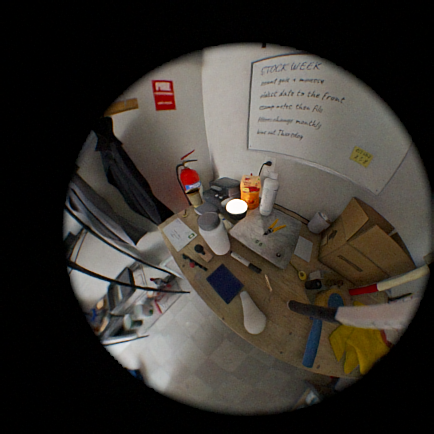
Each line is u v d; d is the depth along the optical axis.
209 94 0.228
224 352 0.462
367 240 0.138
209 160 0.634
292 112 0.191
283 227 0.371
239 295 0.223
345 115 0.099
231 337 0.577
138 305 0.392
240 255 0.309
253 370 0.344
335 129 0.154
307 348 0.105
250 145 0.387
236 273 0.266
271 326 0.170
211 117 0.355
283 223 0.397
